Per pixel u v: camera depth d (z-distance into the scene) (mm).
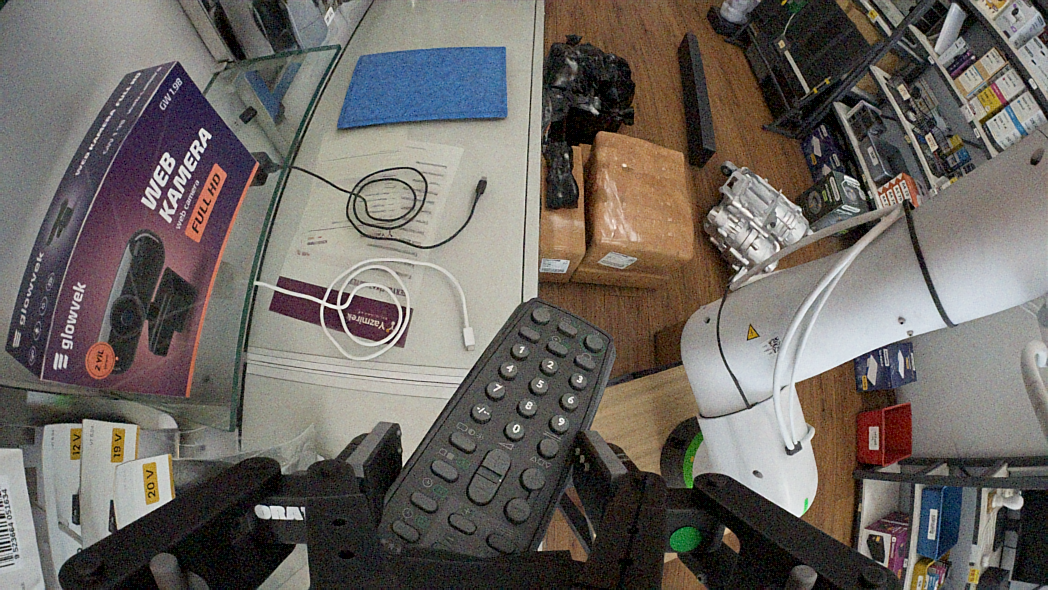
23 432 77
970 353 1026
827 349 260
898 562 936
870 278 213
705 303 1566
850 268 235
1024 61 438
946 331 1193
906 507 1206
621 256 1240
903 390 1441
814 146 1886
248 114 259
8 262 82
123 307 129
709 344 386
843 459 1411
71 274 90
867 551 1120
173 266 171
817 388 1512
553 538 1206
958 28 759
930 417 1215
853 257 230
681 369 609
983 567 515
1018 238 97
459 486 103
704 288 1587
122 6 128
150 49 180
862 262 223
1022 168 90
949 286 149
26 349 69
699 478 82
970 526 769
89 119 138
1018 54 453
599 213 1189
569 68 1461
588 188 1288
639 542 51
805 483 323
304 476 74
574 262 1282
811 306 267
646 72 1991
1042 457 500
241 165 228
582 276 1440
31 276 79
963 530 800
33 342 71
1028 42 401
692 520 74
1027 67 434
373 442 96
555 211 1229
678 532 74
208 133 181
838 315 242
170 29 195
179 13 198
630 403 582
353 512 52
